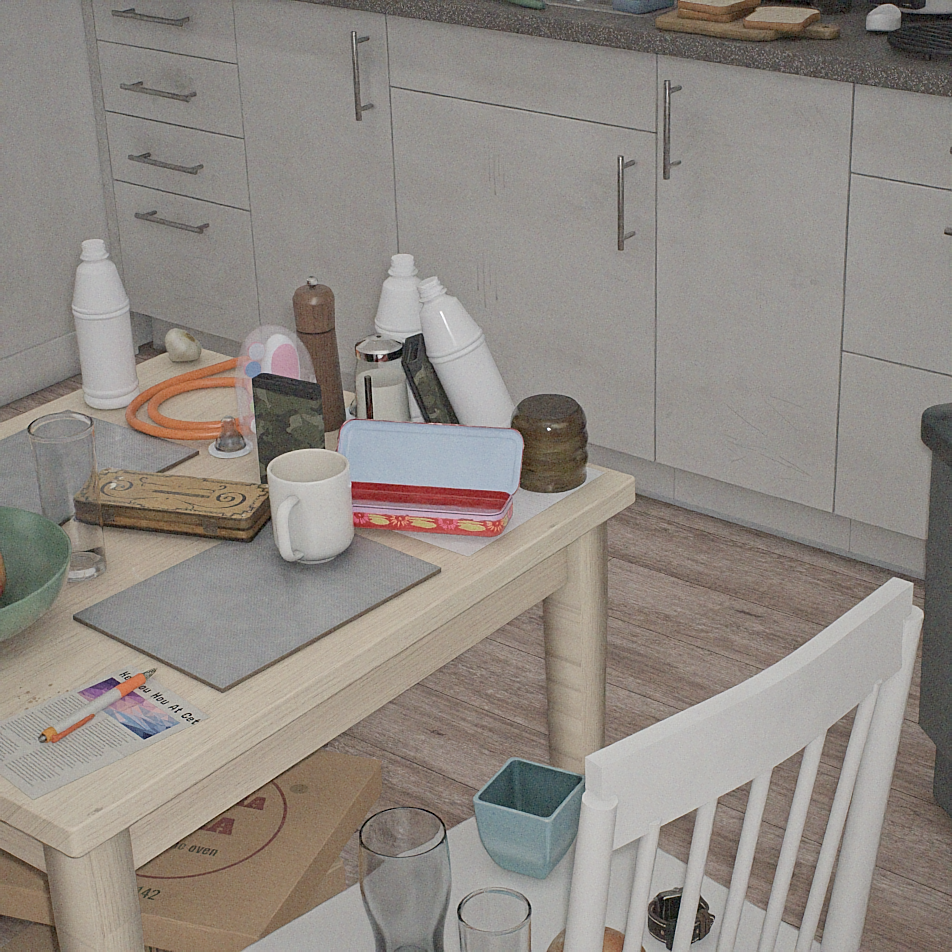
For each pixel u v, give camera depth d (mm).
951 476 2596
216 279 4245
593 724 2267
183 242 4270
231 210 4137
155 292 4390
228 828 2156
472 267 3769
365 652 1850
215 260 4225
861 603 1611
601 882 1452
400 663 1967
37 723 1748
